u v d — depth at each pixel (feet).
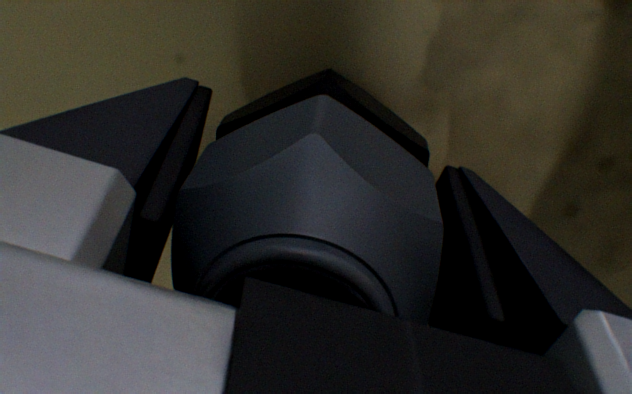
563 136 0.281
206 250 0.167
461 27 0.262
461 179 0.241
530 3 0.253
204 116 0.224
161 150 0.171
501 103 0.277
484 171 0.296
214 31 0.278
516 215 0.214
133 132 0.165
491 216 0.205
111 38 0.285
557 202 0.299
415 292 0.171
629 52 0.258
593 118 0.275
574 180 0.292
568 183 0.293
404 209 0.169
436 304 0.216
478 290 0.186
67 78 0.299
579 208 0.299
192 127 0.203
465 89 0.276
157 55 0.287
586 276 0.183
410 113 0.286
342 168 0.166
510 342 0.170
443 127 0.287
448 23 0.262
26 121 0.315
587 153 0.284
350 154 0.173
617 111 0.272
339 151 0.170
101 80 0.297
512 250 0.184
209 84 0.291
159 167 0.178
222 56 0.283
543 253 0.189
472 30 0.262
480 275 0.190
